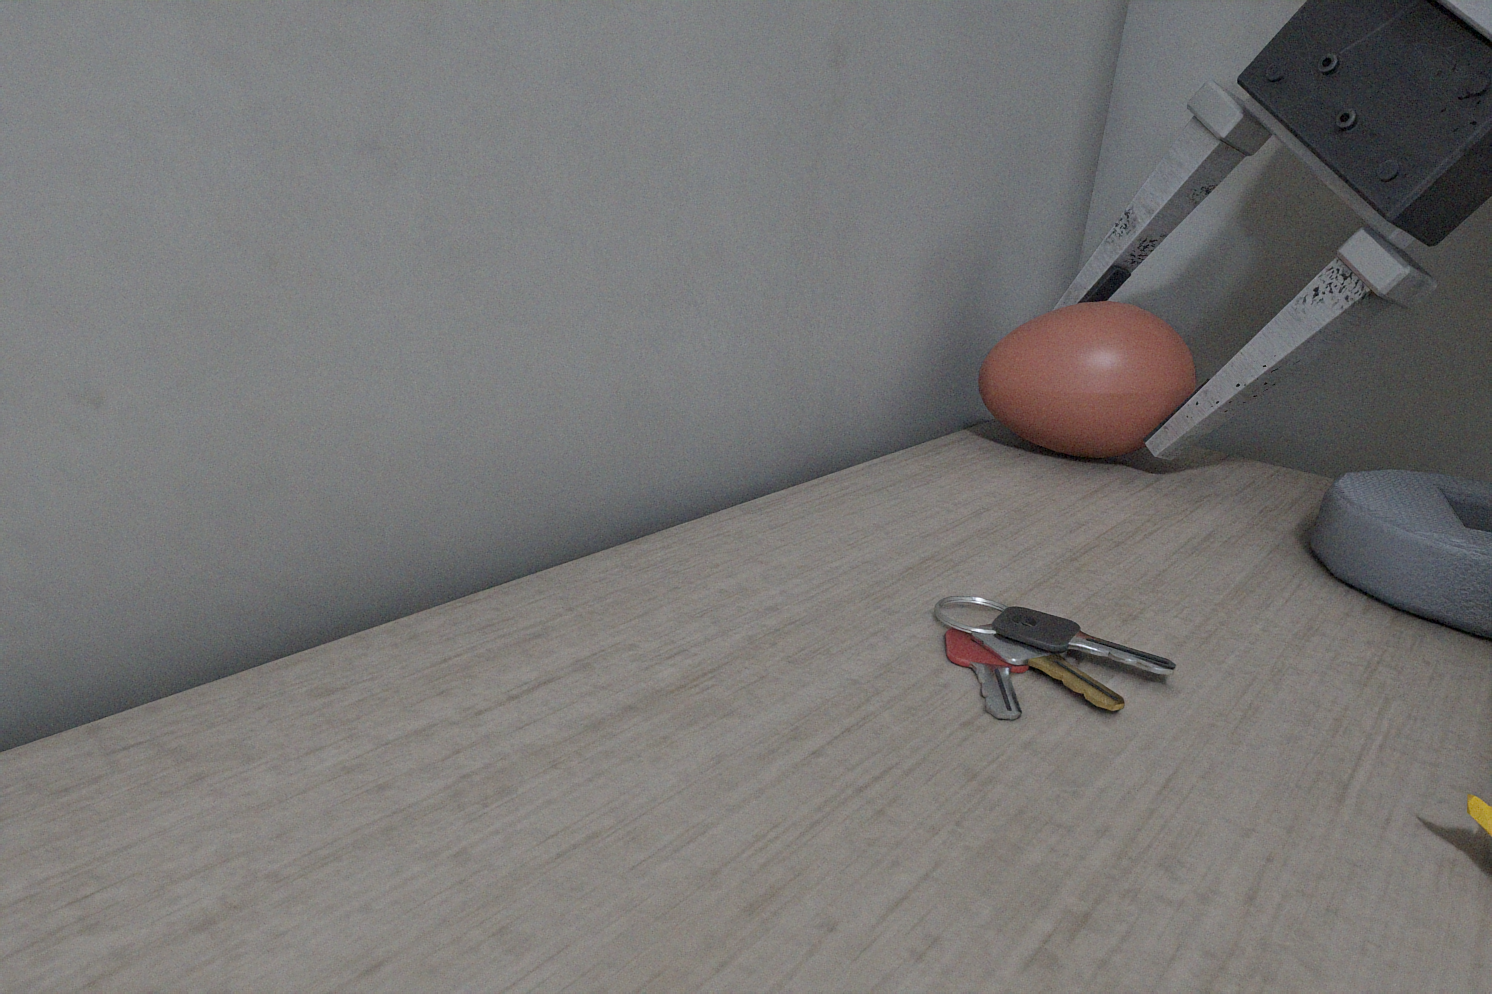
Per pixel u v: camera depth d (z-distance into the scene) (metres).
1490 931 0.180
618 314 0.296
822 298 0.374
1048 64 0.466
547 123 0.260
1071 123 0.501
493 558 0.283
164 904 0.156
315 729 0.201
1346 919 0.179
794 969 0.156
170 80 0.191
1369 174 0.351
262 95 0.204
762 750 0.210
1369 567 0.318
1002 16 0.423
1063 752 0.220
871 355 0.411
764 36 0.314
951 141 0.417
